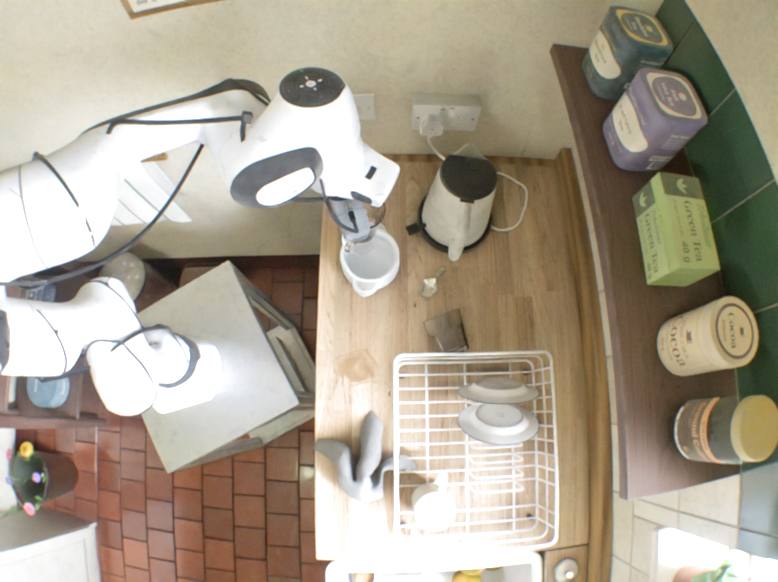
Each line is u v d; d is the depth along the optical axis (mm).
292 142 420
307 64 745
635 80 451
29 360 426
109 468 1653
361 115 899
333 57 730
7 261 283
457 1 600
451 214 843
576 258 957
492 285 961
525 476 842
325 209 1013
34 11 478
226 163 428
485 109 883
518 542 800
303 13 621
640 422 444
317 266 1933
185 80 752
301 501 1645
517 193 1029
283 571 1553
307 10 615
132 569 1516
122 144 375
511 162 1055
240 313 988
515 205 1020
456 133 975
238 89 447
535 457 833
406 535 808
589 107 571
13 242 278
